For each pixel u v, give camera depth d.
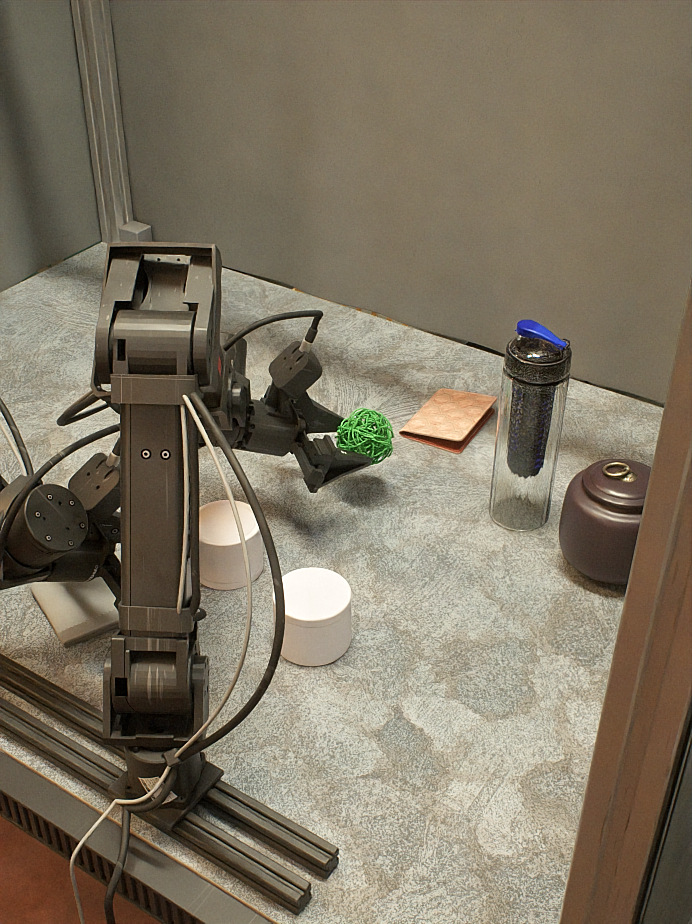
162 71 1.695
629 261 1.420
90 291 1.745
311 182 1.634
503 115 1.423
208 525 1.184
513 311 1.555
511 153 1.442
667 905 0.735
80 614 1.150
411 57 1.449
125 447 0.867
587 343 1.511
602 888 0.653
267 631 1.145
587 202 1.411
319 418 1.299
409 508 1.310
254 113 1.637
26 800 0.979
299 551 1.246
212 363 0.874
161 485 0.870
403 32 1.440
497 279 1.548
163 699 0.891
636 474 1.166
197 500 0.856
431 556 1.241
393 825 0.957
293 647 1.095
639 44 1.281
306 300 1.727
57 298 1.725
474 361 1.583
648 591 0.514
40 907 1.896
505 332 1.581
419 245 1.584
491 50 1.388
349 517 1.296
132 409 0.862
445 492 1.336
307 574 1.120
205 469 1.370
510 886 0.911
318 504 1.315
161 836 0.947
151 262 0.917
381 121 1.526
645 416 1.472
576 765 1.010
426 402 1.495
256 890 0.905
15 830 2.018
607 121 1.345
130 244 0.896
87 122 1.770
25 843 1.997
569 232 1.445
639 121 1.324
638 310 1.449
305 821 0.960
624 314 1.461
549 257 1.479
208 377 0.865
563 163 1.403
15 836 2.008
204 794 0.955
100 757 0.988
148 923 1.873
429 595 1.190
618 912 0.641
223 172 1.723
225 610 1.169
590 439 1.428
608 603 1.182
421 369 1.564
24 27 1.622
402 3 1.422
